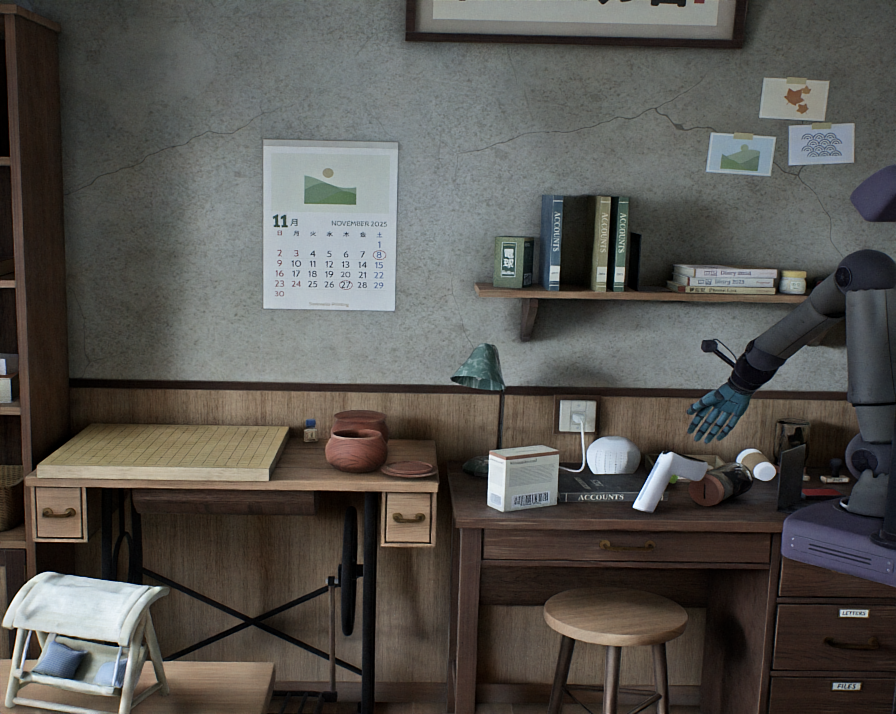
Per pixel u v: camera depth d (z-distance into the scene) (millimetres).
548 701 3012
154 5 2673
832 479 2725
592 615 2543
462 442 2879
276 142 2732
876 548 1902
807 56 2722
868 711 2520
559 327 2832
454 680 2799
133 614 1410
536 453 2449
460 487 2628
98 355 2824
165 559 2922
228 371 2837
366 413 2703
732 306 2830
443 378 2851
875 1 2702
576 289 2674
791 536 2009
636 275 2665
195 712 1452
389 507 2472
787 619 2477
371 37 2696
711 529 2407
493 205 2774
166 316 2809
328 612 2957
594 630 2457
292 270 2790
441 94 2723
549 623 2543
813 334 2205
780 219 2793
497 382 2675
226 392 2844
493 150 2749
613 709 2485
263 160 2740
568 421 2849
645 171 2765
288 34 2691
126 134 2726
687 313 2832
